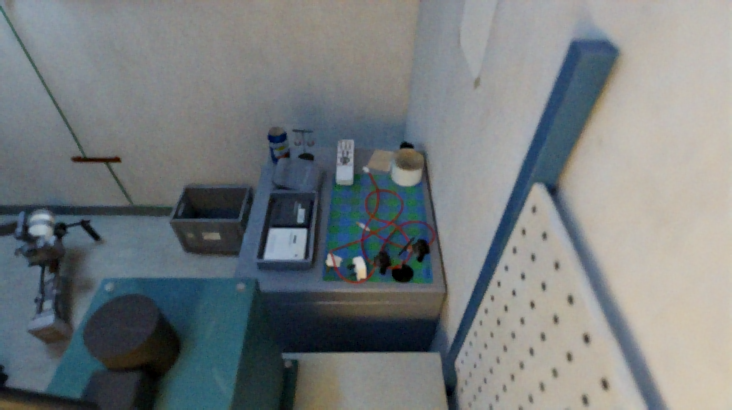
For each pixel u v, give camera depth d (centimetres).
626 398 29.6
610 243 37.2
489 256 58.9
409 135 182.7
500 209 65.8
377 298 104.6
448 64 104.4
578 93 37.4
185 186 218.8
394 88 182.1
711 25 26.7
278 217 114.8
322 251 110.0
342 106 188.5
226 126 195.7
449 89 103.1
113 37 163.6
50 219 197.0
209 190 220.7
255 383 60.5
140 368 47.1
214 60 171.3
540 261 43.6
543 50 50.8
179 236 210.3
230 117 192.0
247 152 207.4
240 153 207.8
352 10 157.3
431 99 128.4
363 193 125.5
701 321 27.3
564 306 38.5
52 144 202.0
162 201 232.5
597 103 39.3
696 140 27.8
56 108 187.1
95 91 181.0
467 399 72.0
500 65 66.2
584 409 35.0
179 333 54.7
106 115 190.2
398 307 108.1
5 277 208.0
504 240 53.3
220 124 194.8
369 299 104.9
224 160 211.1
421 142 148.1
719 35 26.1
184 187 218.3
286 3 155.1
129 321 46.6
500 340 55.6
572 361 37.0
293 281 103.2
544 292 42.7
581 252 42.0
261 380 64.3
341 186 127.5
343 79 178.5
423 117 143.9
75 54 168.5
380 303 106.6
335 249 108.4
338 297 104.0
